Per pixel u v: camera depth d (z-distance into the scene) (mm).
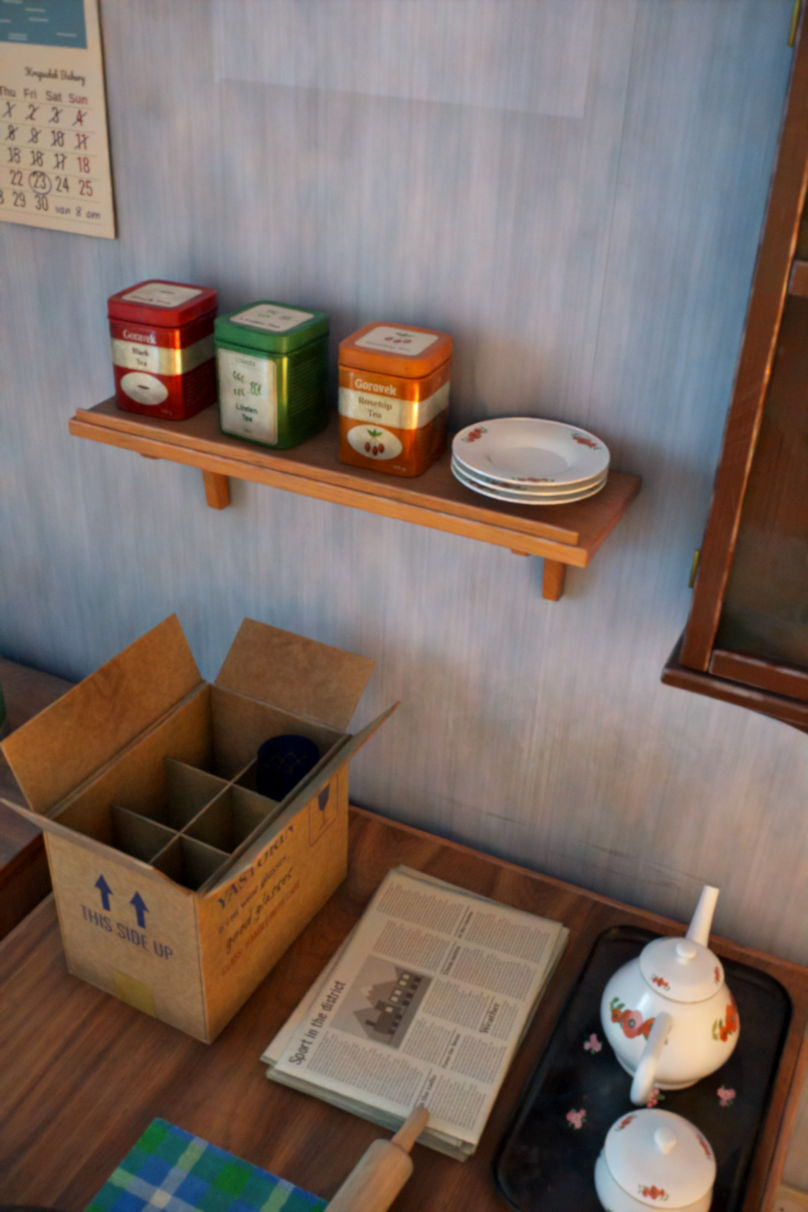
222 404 1116
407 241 1086
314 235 1126
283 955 1229
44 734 1105
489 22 960
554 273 1038
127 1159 1023
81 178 1208
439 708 1339
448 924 1247
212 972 1090
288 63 1055
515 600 1222
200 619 1444
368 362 1024
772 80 887
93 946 1148
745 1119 1075
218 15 1062
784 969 1234
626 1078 1111
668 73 917
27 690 1555
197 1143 1039
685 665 1006
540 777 1320
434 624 1285
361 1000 1158
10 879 1304
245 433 1117
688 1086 1105
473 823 1401
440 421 1082
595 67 940
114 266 1250
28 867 1337
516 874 1342
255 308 1115
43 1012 1155
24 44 1163
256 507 1320
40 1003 1164
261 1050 1128
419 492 1018
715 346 1004
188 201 1171
